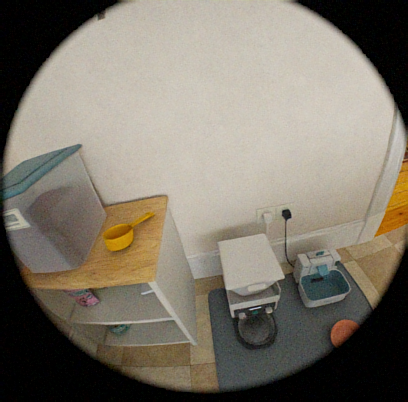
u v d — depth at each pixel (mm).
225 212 743
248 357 605
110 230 463
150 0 368
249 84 502
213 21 412
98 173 602
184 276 713
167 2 376
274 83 505
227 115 543
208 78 485
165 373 586
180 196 682
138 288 614
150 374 582
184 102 513
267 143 602
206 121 547
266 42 446
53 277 394
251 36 436
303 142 611
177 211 718
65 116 494
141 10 380
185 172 631
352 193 758
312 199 751
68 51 403
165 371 594
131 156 583
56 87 447
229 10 399
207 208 724
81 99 476
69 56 411
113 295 598
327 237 874
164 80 478
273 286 658
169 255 560
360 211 827
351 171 694
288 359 568
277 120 564
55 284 376
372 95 534
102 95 479
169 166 614
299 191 721
